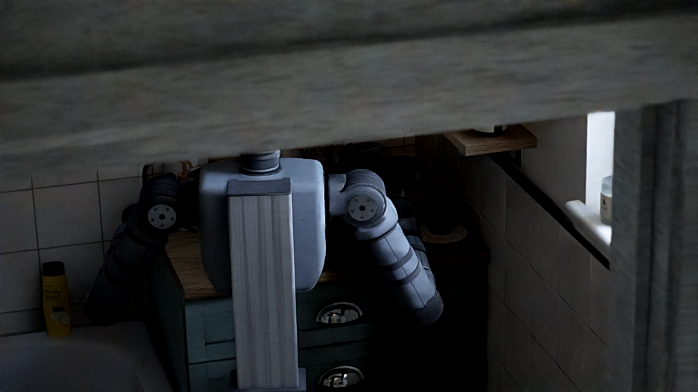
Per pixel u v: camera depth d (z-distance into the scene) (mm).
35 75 1079
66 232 4223
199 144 1121
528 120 1216
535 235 3625
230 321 3839
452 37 1134
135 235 3384
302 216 3306
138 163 1153
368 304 3912
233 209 3197
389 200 3415
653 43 1172
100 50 1093
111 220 4243
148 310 4349
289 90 1117
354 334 3920
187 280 3796
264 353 3302
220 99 1107
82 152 1102
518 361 3820
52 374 4245
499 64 1148
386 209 3384
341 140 1185
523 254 3709
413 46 1128
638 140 1246
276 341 3294
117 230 3664
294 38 1124
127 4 1088
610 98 1185
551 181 3522
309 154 3998
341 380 3923
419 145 4344
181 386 3968
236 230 3212
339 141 1185
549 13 1163
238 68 1103
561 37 1153
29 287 4247
